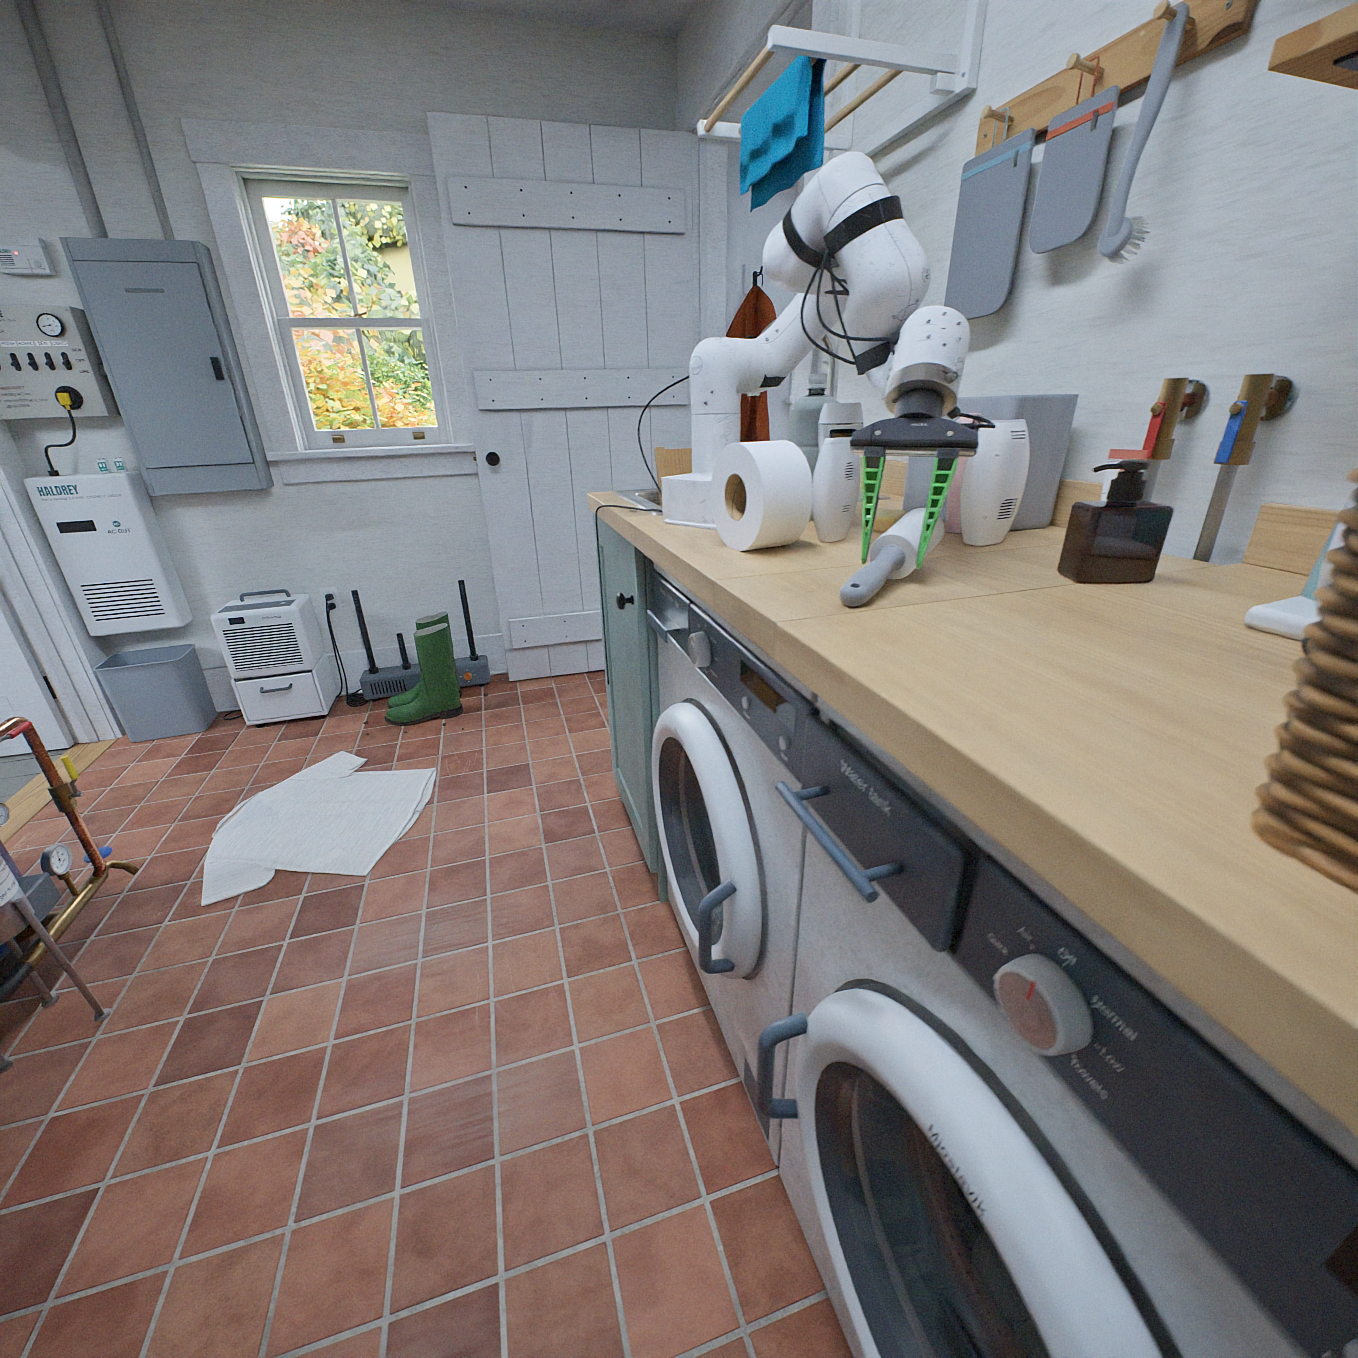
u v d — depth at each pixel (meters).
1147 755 0.327
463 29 1.917
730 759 0.884
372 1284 0.818
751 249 2.417
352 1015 1.197
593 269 2.142
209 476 2.101
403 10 1.859
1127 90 0.755
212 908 1.469
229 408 2.039
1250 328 0.676
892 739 0.399
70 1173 0.945
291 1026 1.177
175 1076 1.088
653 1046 1.125
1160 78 0.678
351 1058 1.115
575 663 2.715
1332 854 0.238
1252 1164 0.255
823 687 0.478
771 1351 0.750
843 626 0.531
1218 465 0.726
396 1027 1.171
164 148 1.821
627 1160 0.952
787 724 0.646
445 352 2.230
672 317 2.270
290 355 2.150
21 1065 1.110
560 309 2.164
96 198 1.818
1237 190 0.667
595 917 1.421
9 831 1.762
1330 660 0.224
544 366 2.222
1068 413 0.852
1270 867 0.246
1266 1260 0.254
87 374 1.900
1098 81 0.776
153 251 1.837
